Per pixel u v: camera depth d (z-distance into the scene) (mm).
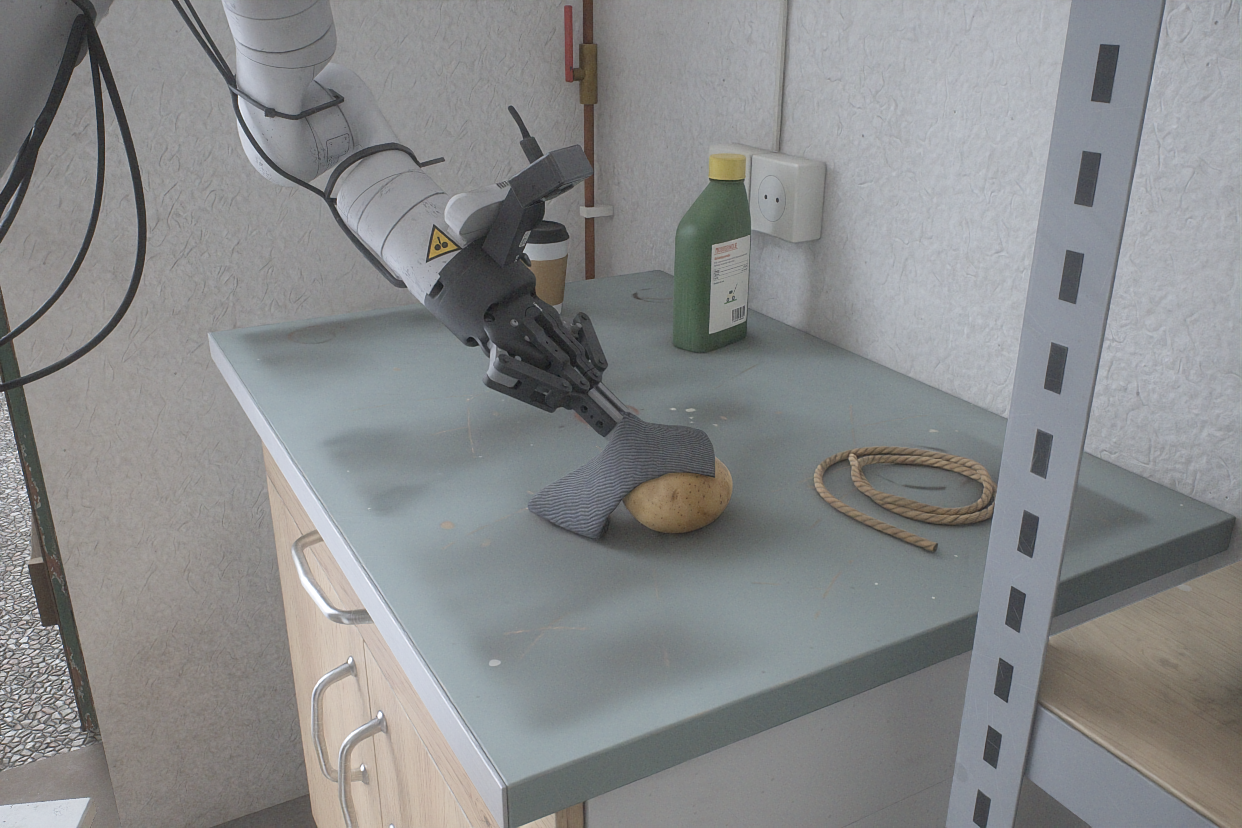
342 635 1030
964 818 528
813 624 661
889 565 728
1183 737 452
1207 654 508
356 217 787
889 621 664
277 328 1218
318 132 790
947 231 1004
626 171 1515
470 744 560
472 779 569
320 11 722
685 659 626
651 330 1216
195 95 1298
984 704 501
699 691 598
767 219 1179
